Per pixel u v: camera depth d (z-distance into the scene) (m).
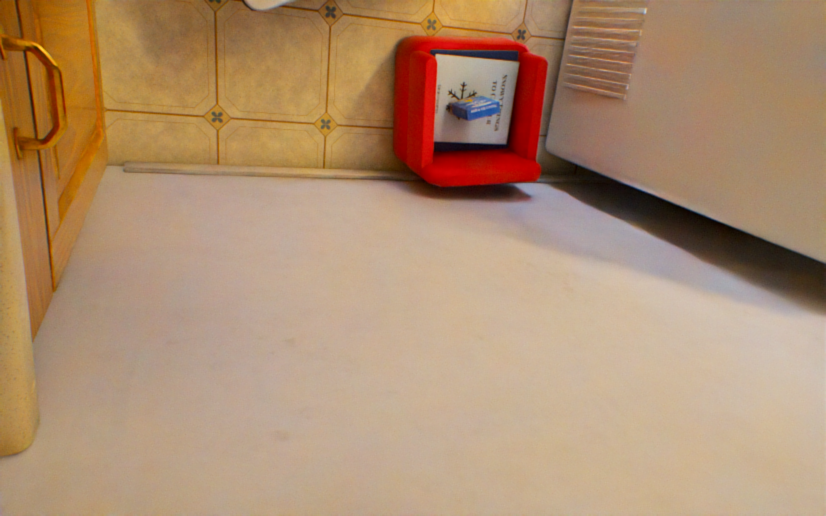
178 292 0.766
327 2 1.300
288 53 1.308
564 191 1.513
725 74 1.049
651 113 1.207
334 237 1.016
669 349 0.767
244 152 1.349
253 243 0.950
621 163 1.288
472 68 1.342
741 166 1.022
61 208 0.716
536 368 0.684
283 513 0.451
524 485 0.506
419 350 0.692
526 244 1.092
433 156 1.372
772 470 0.567
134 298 0.739
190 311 0.723
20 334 0.458
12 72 0.521
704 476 0.546
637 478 0.532
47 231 0.630
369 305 0.787
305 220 1.083
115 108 1.239
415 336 0.722
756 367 0.749
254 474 0.485
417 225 1.128
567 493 0.504
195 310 0.726
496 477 0.511
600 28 1.344
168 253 0.878
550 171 1.633
